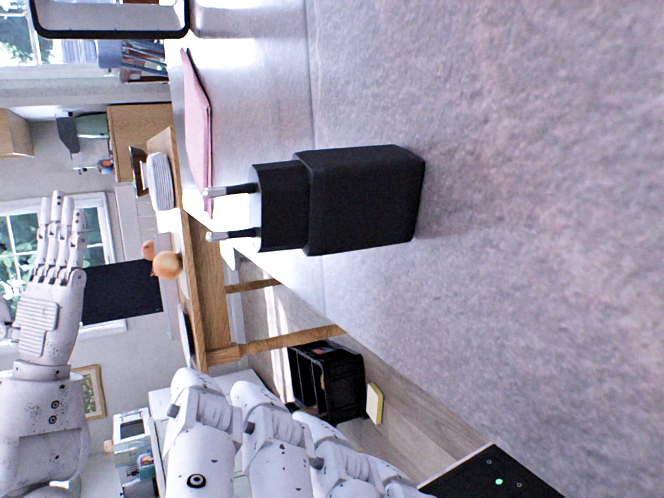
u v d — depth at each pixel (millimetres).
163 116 3163
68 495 516
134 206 2565
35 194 3819
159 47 1711
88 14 604
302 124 332
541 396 167
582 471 155
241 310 4558
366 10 236
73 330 524
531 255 163
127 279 2110
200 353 1516
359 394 2287
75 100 2959
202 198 688
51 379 517
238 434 117
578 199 143
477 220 185
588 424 150
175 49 789
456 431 1665
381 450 2229
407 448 2001
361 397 2291
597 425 147
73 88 2946
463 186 189
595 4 129
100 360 4167
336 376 2226
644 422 133
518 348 174
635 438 136
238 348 1595
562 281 152
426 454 1868
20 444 487
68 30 600
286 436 128
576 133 140
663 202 120
